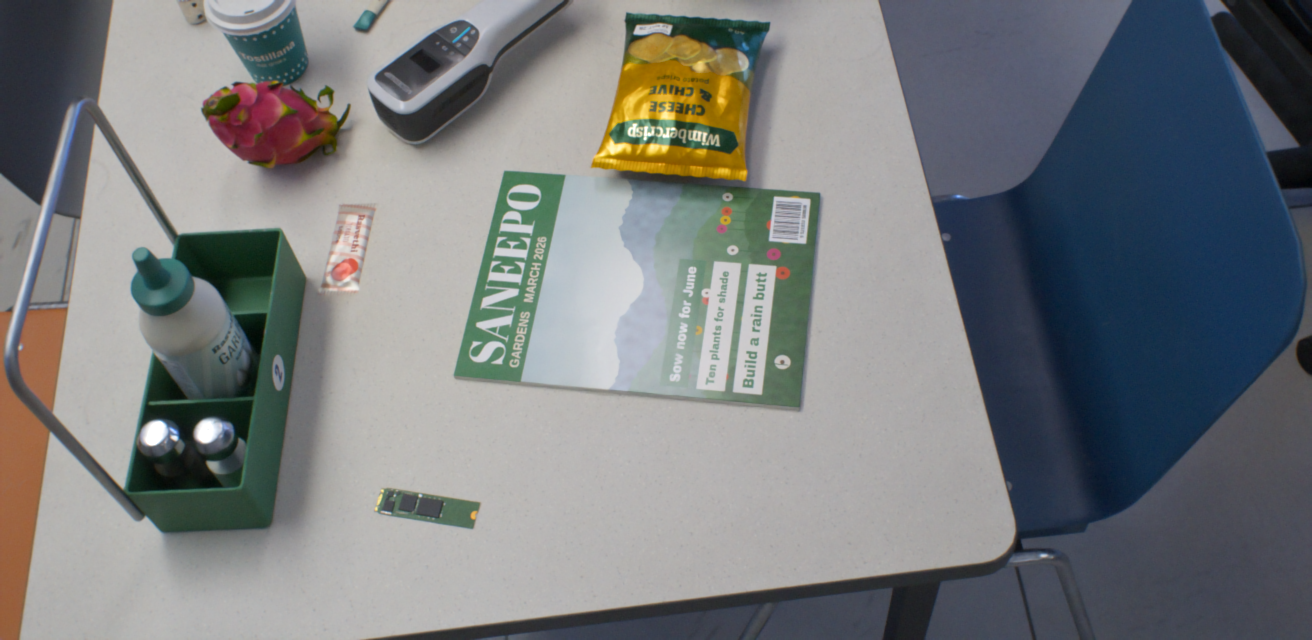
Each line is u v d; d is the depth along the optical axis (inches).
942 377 43.19
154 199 43.19
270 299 43.23
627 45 49.74
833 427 42.54
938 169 83.68
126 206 49.16
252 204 48.80
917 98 86.71
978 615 68.95
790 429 42.61
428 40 49.26
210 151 50.24
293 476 42.99
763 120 49.14
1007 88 86.61
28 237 85.98
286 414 44.00
